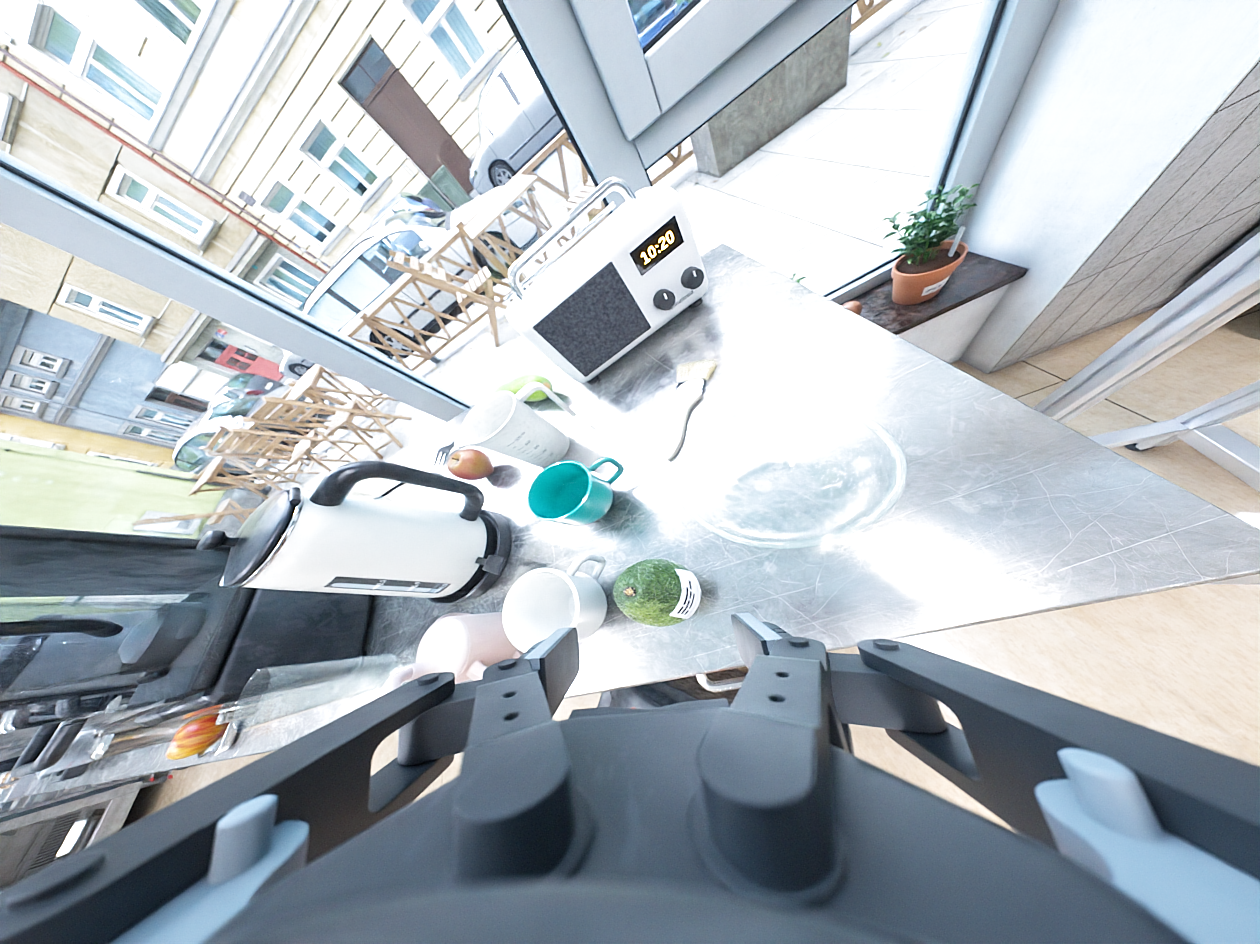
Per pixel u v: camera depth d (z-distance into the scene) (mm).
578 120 462
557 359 419
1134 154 490
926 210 664
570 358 421
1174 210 550
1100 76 474
